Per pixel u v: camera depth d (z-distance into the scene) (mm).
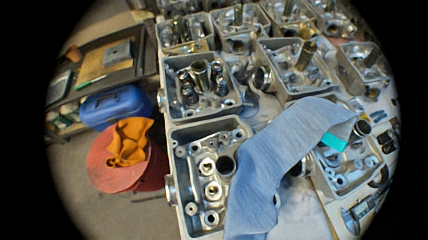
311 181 301
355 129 213
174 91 331
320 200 284
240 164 209
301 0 479
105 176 595
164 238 894
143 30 868
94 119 790
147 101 917
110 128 699
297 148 240
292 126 254
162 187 905
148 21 642
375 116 354
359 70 343
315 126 224
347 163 245
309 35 445
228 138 262
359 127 229
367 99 365
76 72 778
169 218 947
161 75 455
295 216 275
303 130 242
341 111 218
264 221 201
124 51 758
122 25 912
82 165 1132
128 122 676
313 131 227
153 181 743
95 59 799
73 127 1136
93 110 790
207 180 256
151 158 642
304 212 277
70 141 1238
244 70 391
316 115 228
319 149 266
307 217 272
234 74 377
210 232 206
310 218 271
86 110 801
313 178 294
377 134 332
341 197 204
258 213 204
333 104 239
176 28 414
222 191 247
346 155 256
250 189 221
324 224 264
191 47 427
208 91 332
